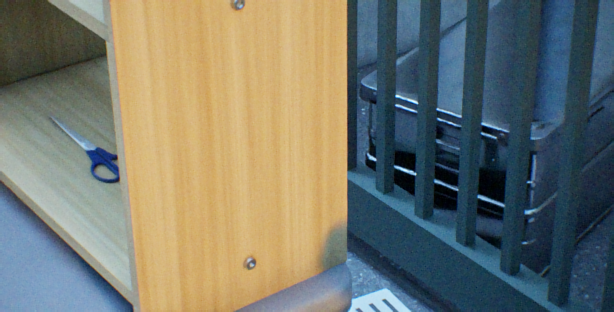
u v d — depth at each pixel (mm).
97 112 1500
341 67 1214
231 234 1214
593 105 2494
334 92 1221
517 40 2042
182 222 1170
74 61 1611
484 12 2110
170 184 1144
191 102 1121
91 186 1355
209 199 1179
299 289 1286
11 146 1433
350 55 2449
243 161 1186
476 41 2126
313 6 1162
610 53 2654
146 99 1091
